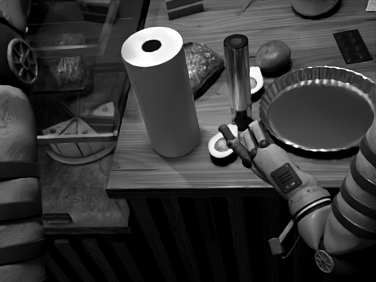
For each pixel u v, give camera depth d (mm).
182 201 1127
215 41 1314
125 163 1065
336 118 1052
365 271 635
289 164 698
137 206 1130
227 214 1156
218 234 1211
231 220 1142
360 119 1039
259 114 1060
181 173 1020
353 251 609
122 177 1039
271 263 1306
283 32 1290
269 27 1315
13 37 418
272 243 716
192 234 1254
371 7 1288
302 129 1046
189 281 1503
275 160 699
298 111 1084
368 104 1064
